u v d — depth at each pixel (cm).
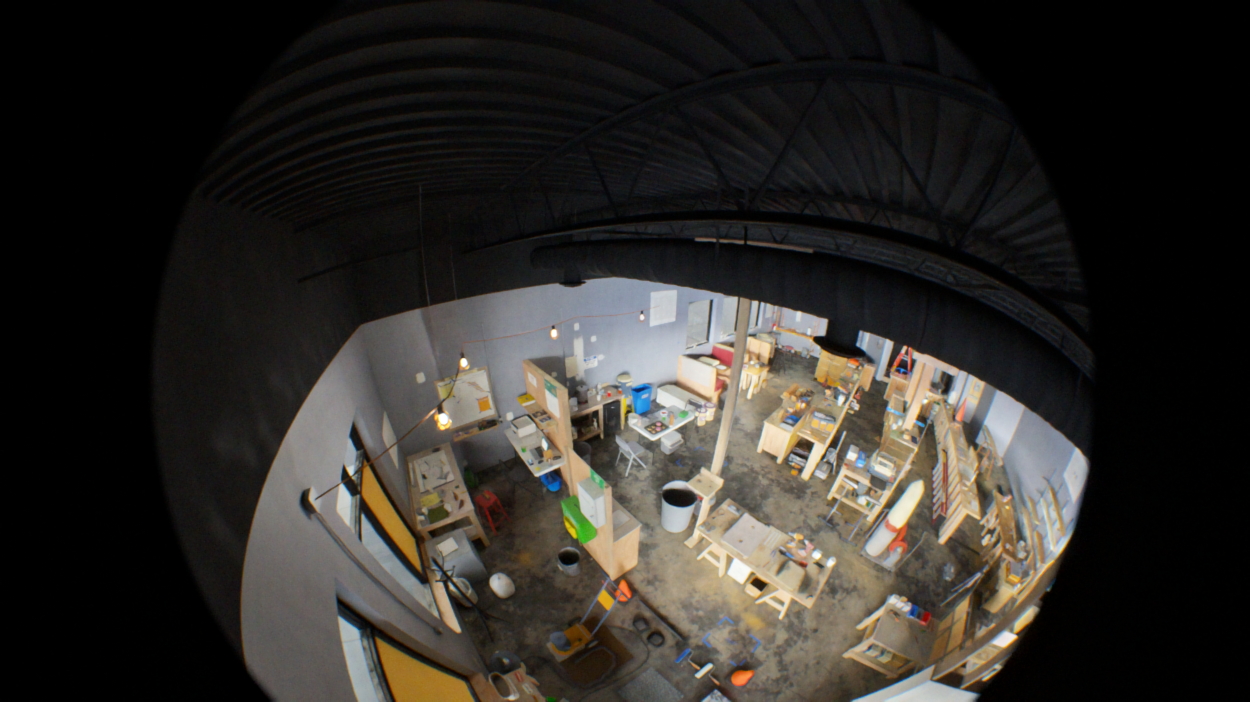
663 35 37.4
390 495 282.8
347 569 92.2
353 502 176.0
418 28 16.3
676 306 739.1
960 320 65.4
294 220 84.2
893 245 42.2
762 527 324.5
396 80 32.8
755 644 236.6
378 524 204.7
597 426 659.0
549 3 22.0
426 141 79.0
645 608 303.4
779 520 418.3
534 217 436.2
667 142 122.2
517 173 171.2
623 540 314.6
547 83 62.1
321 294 162.4
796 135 49.0
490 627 258.8
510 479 442.6
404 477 357.3
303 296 122.9
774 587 308.4
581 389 586.9
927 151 42.5
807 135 77.1
